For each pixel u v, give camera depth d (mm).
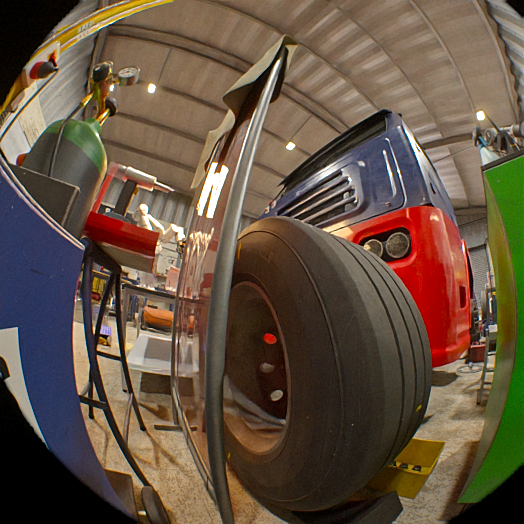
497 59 1032
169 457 331
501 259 336
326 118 4917
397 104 3656
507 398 121
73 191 119
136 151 4619
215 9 1725
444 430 475
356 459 154
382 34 1991
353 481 133
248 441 407
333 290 306
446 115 3269
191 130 4689
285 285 395
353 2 1467
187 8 1529
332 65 3100
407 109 3709
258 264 530
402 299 373
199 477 279
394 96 3477
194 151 5356
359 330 251
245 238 655
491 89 1788
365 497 212
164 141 4780
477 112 2316
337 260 338
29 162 79
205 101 4005
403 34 1806
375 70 2941
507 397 123
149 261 469
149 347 1232
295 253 401
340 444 180
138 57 2313
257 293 640
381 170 1286
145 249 406
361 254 442
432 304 786
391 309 313
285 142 5371
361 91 3592
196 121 4483
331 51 2756
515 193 222
